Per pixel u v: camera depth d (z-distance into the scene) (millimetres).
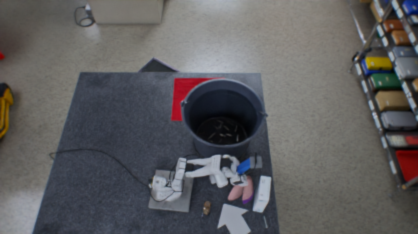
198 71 2801
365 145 2400
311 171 2278
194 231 1116
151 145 1305
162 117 1382
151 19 3090
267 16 3222
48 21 3150
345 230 2050
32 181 2218
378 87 2419
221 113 1361
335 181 2237
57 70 2792
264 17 3213
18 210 2104
